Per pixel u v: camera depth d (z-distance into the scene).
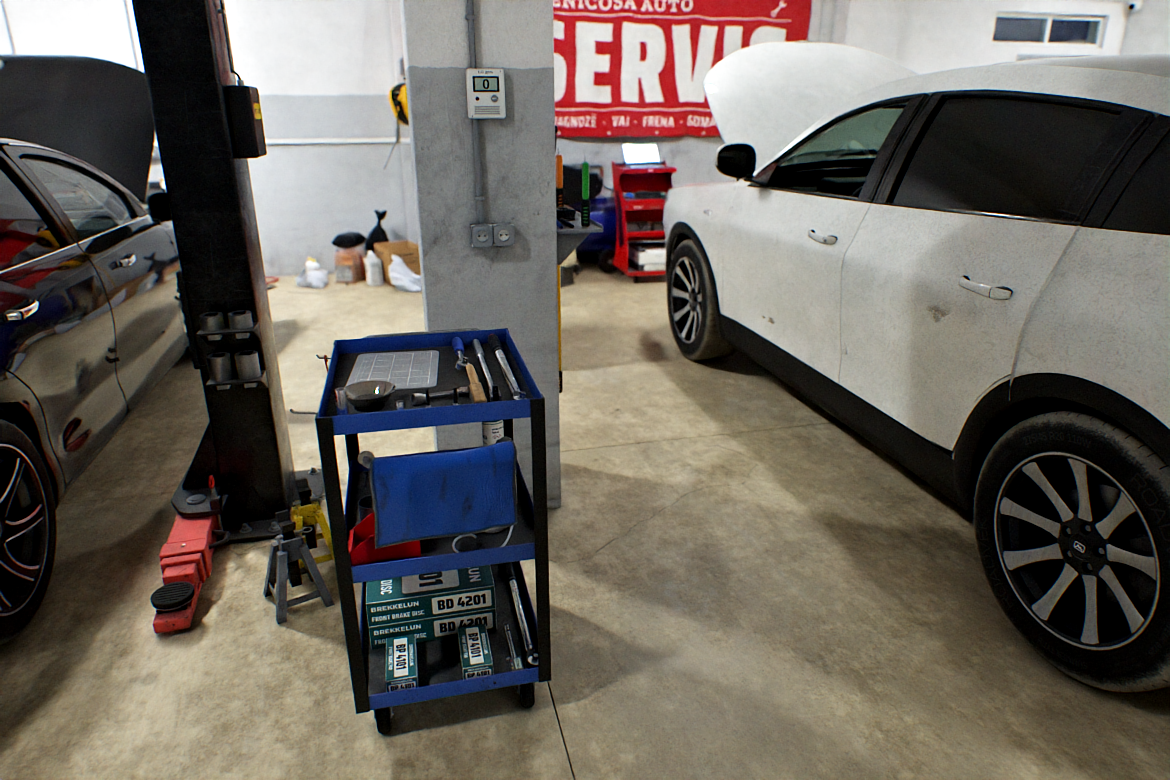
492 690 2.071
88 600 2.450
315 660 2.184
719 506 3.030
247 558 2.681
